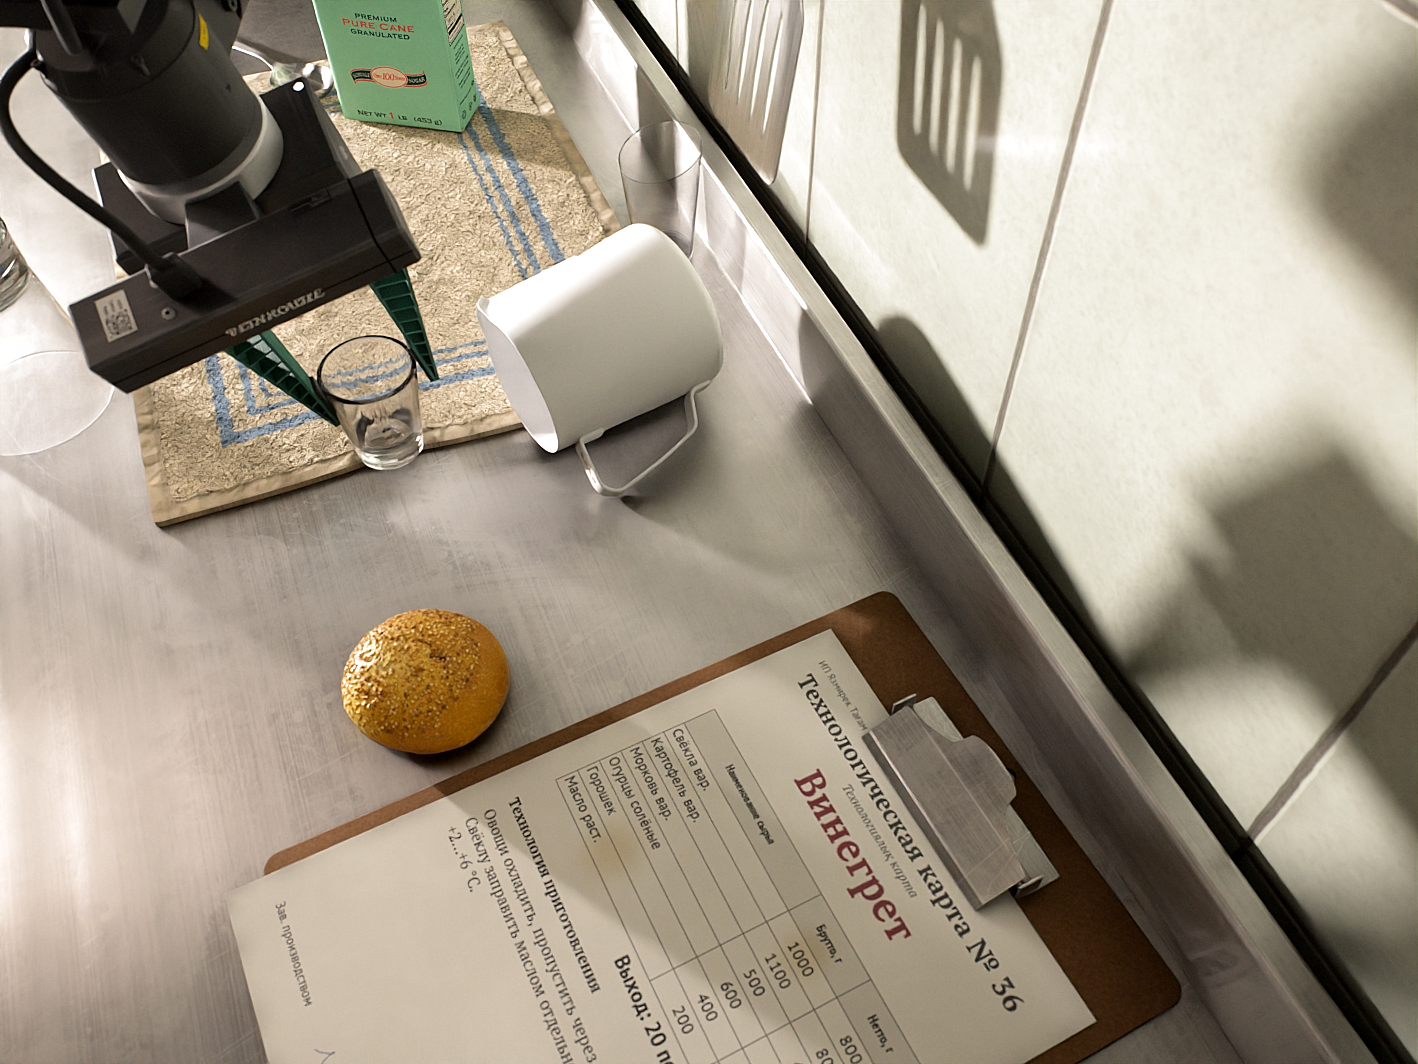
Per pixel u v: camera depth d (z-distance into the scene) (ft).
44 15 1.310
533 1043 1.580
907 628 1.982
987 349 1.807
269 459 2.204
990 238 1.702
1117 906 1.695
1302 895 1.500
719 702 1.893
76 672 1.944
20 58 1.408
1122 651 1.716
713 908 1.691
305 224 1.479
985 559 1.836
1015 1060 1.567
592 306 2.038
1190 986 1.637
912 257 1.939
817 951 1.654
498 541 2.106
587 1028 1.592
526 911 1.688
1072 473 1.693
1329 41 1.072
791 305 2.245
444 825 1.767
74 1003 1.626
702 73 2.570
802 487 2.180
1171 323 1.393
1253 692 1.465
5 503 2.160
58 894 1.718
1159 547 1.553
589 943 1.661
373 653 1.831
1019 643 1.802
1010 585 1.805
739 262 2.441
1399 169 1.046
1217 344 1.332
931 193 1.818
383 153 2.780
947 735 1.857
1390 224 1.072
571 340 2.022
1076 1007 1.608
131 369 1.482
